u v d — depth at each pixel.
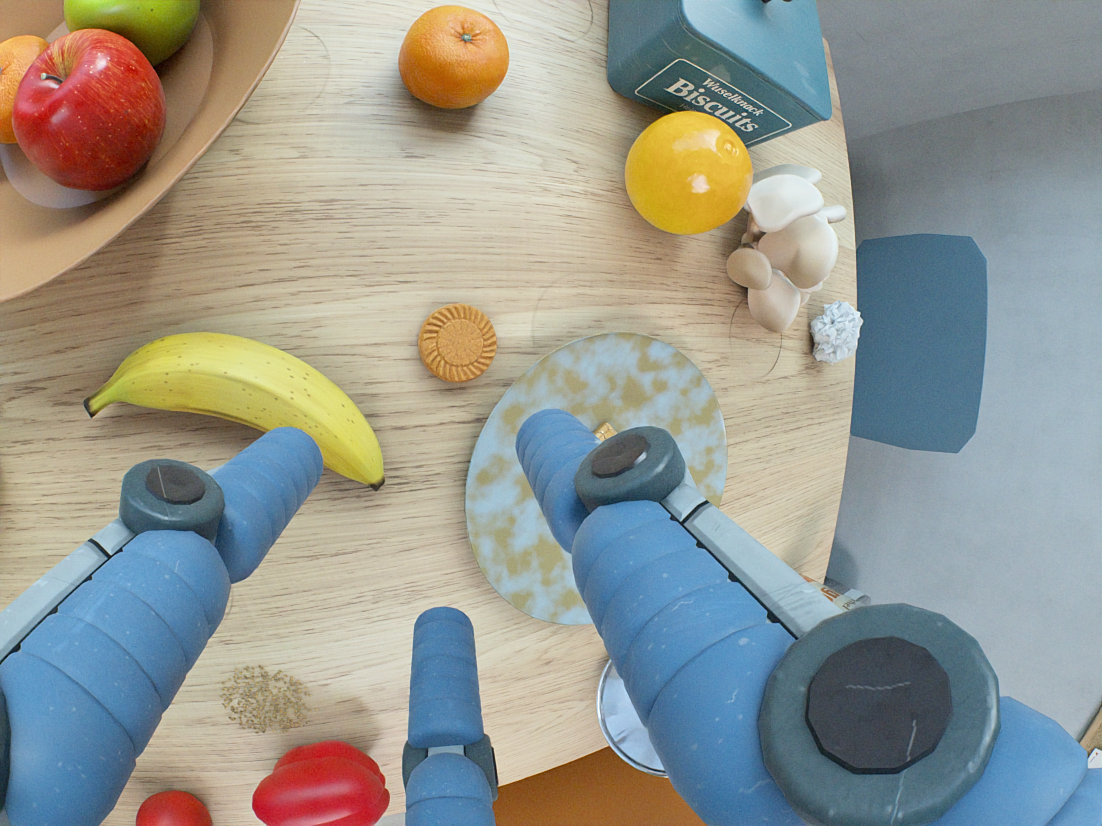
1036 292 0.538
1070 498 0.497
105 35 0.085
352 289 0.219
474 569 0.275
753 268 0.271
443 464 0.256
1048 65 0.305
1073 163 0.386
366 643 0.252
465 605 0.277
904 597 0.874
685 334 0.314
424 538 0.258
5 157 0.106
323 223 0.205
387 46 0.196
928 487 0.825
